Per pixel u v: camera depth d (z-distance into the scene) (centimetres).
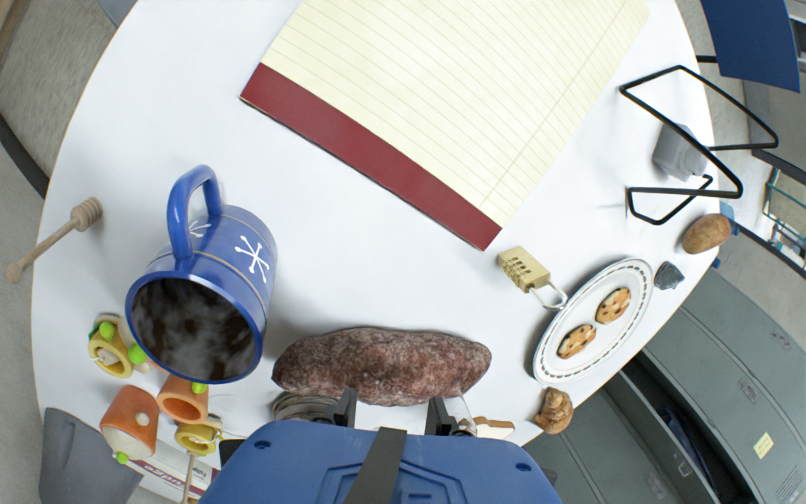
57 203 16.2
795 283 74.3
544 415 41.4
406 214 23.6
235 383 28.1
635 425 98.8
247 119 18.3
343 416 13.2
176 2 13.3
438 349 25.9
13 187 49.2
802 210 120.8
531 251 27.7
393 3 16.1
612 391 116.5
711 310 100.0
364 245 24.0
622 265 29.9
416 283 26.6
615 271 30.3
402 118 19.7
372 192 22.3
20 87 46.7
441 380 24.2
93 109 14.6
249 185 20.2
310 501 5.6
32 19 35.8
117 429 19.8
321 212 22.2
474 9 17.0
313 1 15.2
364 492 5.8
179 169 18.5
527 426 46.0
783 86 21.3
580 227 27.8
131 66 14.3
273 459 7.2
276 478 6.3
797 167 88.6
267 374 28.2
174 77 15.7
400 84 18.6
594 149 24.3
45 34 43.3
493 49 18.5
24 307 40.5
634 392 95.5
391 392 23.0
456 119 20.3
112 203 18.0
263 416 31.3
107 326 18.9
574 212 26.9
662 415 113.2
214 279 12.9
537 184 24.7
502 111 20.6
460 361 25.4
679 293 40.7
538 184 24.7
